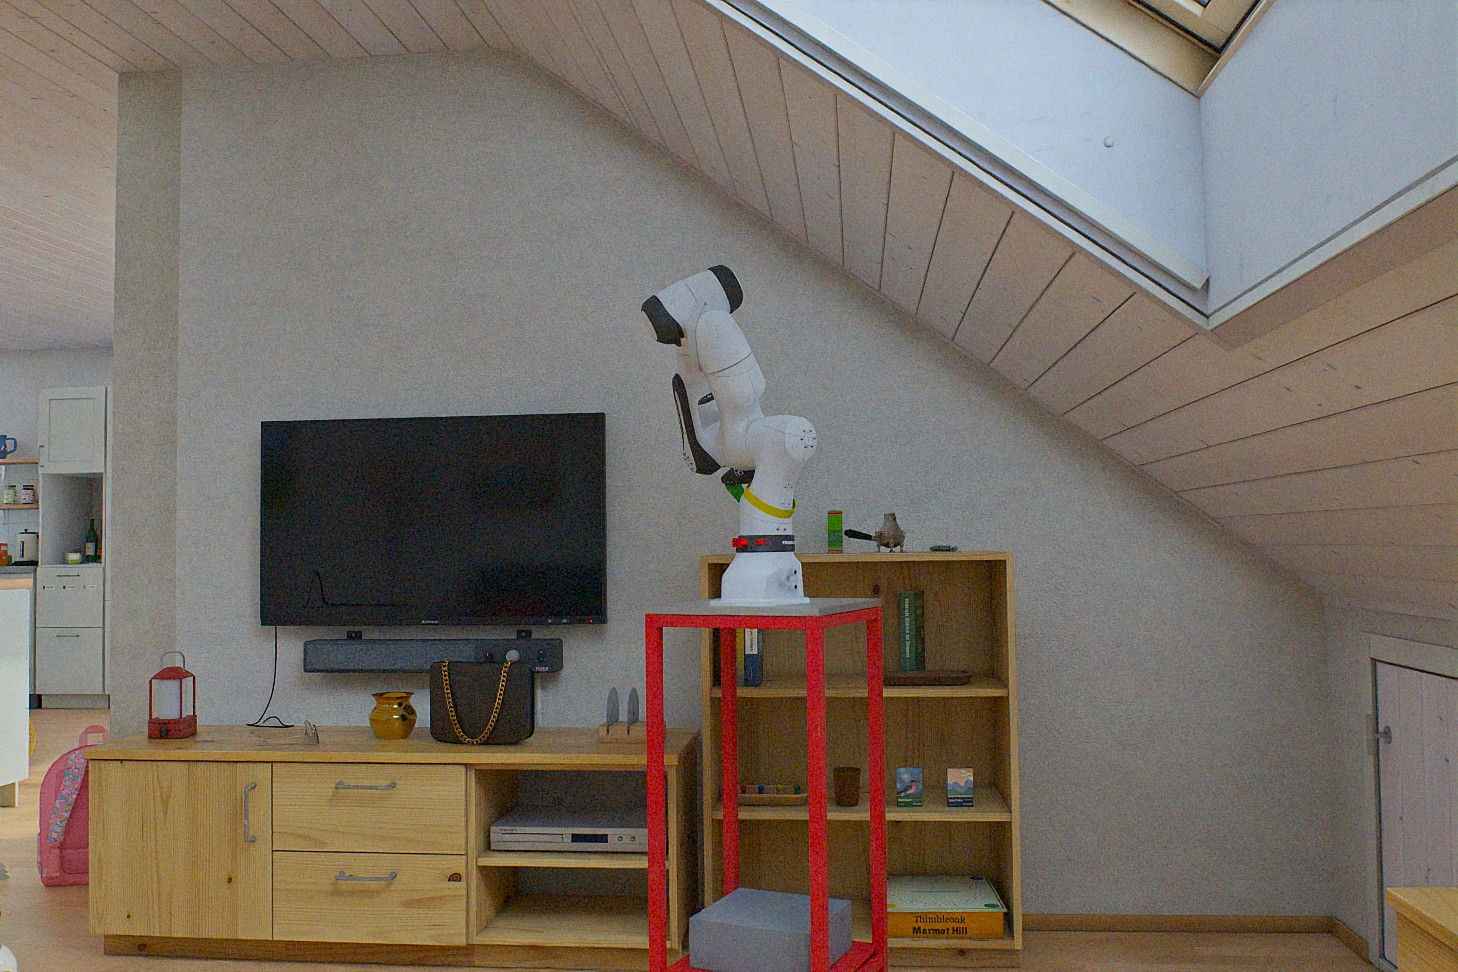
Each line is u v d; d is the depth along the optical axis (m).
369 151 3.478
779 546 2.542
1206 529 3.186
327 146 3.493
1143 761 3.175
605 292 3.386
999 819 2.886
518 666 3.017
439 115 3.461
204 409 3.494
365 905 2.930
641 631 3.330
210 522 3.476
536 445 3.308
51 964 2.986
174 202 3.534
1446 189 1.085
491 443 3.322
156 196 3.541
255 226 3.504
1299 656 3.146
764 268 3.342
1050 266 2.109
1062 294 2.215
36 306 6.990
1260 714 3.150
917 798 2.975
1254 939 3.065
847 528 3.285
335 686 3.414
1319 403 1.858
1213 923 3.127
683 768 3.017
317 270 3.478
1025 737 3.210
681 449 3.342
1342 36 1.306
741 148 2.792
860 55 1.891
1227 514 3.009
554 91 3.429
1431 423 1.641
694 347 2.512
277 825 2.962
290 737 3.173
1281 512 2.635
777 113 2.335
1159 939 3.083
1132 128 1.863
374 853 2.935
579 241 3.400
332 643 3.323
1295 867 3.122
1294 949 2.982
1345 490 2.181
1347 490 2.173
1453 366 1.439
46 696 7.835
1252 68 1.605
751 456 2.573
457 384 3.418
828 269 3.323
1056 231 1.880
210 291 3.509
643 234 3.382
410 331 3.440
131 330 3.530
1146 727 3.178
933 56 1.901
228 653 3.451
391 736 3.123
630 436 3.359
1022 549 3.234
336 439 3.369
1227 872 3.139
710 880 2.939
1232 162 1.700
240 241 3.507
